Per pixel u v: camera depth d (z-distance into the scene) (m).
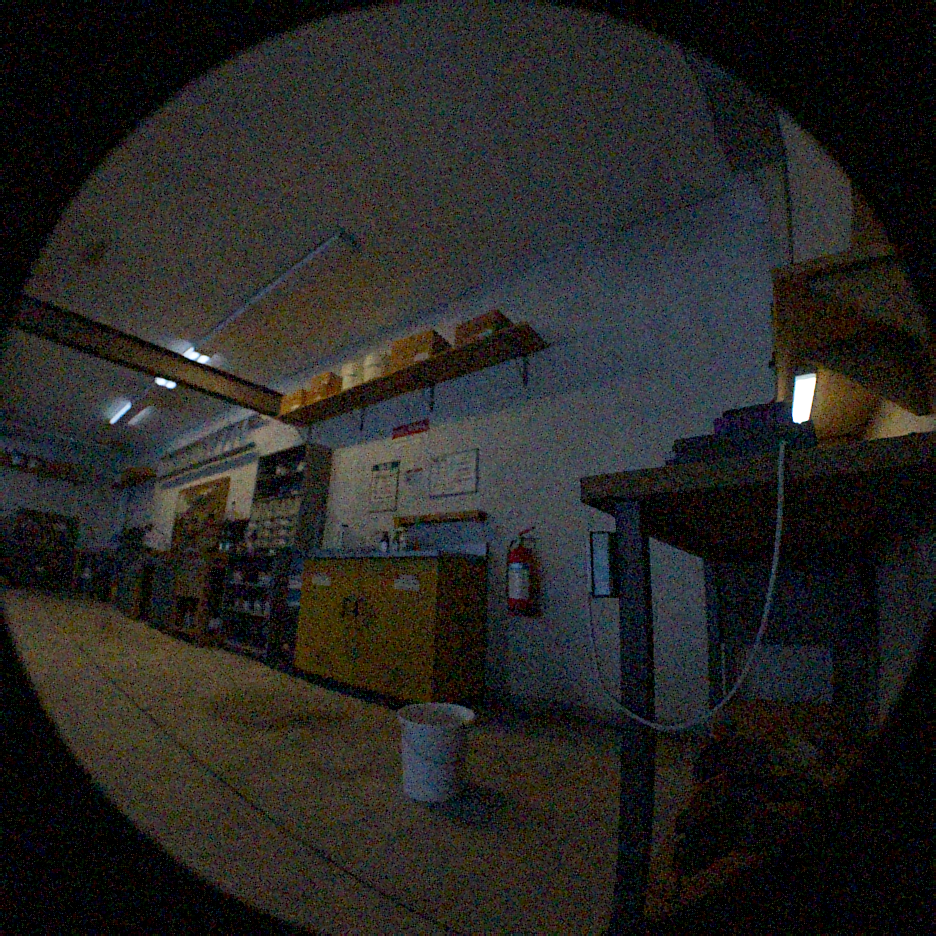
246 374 4.899
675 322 2.321
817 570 1.223
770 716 1.438
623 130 2.010
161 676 2.525
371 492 3.544
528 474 2.682
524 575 2.379
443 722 1.556
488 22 1.509
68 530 7.942
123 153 1.990
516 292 3.081
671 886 0.561
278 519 3.840
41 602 5.168
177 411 6.057
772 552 1.314
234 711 2.040
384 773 1.489
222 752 1.522
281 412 4.179
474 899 0.819
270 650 3.268
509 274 3.145
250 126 1.994
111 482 8.789
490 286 3.255
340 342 4.201
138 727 1.621
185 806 1.074
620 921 0.481
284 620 3.406
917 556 0.733
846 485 0.505
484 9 1.441
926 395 0.562
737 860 0.598
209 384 3.979
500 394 2.960
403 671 2.303
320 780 1.388
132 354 3.416
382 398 3.664
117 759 1.265
